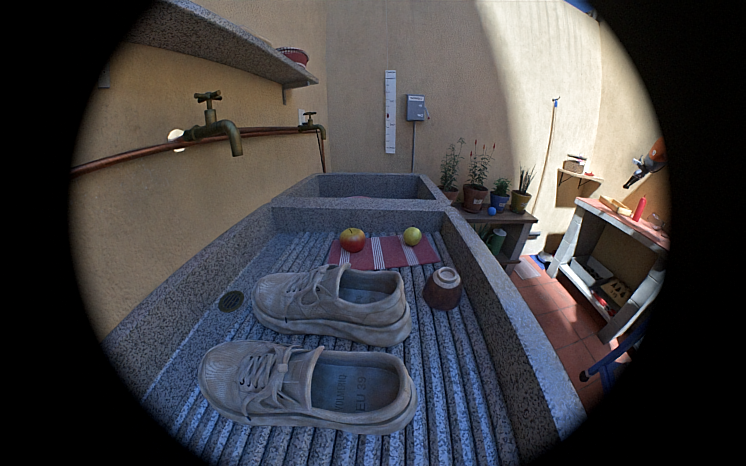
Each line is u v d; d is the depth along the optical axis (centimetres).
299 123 78.4
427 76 101.6
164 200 22.7
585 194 112.5
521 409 9.7
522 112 101.0
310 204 55.8
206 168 32.9
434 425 12.0
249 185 49.6
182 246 26.7
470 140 116.7
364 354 14.7
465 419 11.8
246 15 30.5
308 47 74.0
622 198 70.6
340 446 10.4
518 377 12.5
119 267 12.9
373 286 27.7
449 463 7.6
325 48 97.1
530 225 109.0
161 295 18.1
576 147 101.5
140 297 15.7
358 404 13.0
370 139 124.4
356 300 27.2
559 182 117.5
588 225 90.6
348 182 96.4
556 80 83.1
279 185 67.2
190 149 27.7
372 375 16.0
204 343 20.9
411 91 107.4
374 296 27.5
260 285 27.0
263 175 56.5
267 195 59.5
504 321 18.5
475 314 26.8
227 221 40.8
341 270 22.8
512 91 96.0
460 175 128.5
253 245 45.8
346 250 44.7
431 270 38.0
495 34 79.4
